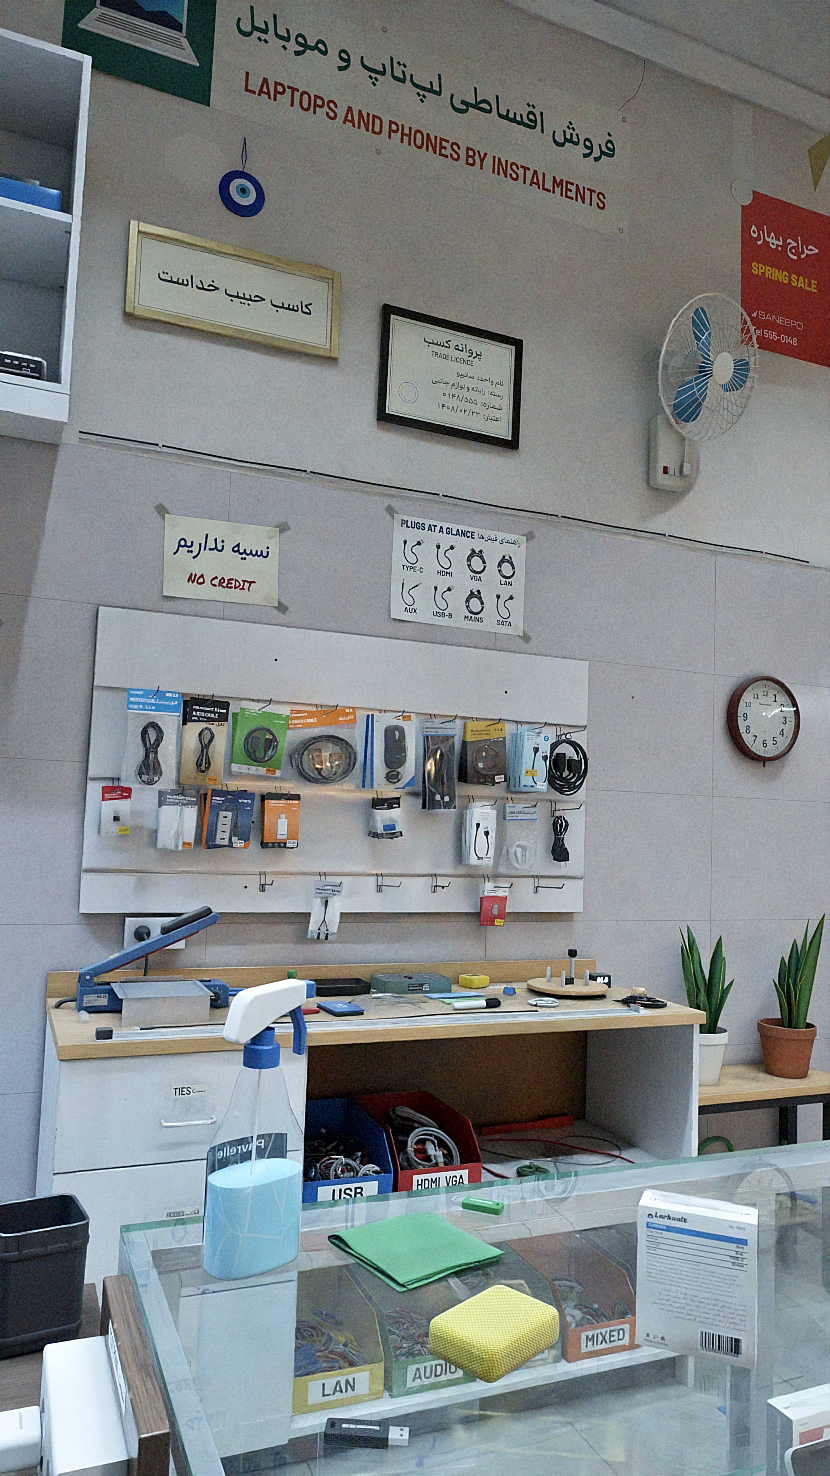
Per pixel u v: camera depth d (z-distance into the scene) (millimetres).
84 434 2447
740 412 3274
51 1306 821
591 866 2945
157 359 2528
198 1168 1962
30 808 2346
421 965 2696
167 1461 542
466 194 2912
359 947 2647
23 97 2285
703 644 3155
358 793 2637
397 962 2687
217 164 2619
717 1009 2914
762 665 3245
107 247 2495
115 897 2381
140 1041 1927
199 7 2622
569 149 3062
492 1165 2457
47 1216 888
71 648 2403
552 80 3054
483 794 2783
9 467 2371
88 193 2484
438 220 2870
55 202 2232
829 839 3316
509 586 2887
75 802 2387
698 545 3174
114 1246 1892
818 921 3277
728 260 3291
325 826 2597
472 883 2754
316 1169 2123
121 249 2508
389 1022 2180
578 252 3056
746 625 3228
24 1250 811
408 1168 2244
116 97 2525
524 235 2983
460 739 2765
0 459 2364
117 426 2479
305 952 2589
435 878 2711
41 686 2371
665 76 3230
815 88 3385
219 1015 2197
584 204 3073
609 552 3034
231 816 2449
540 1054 2830
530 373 2963
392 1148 2221
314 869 2578
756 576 3256
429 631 2780
